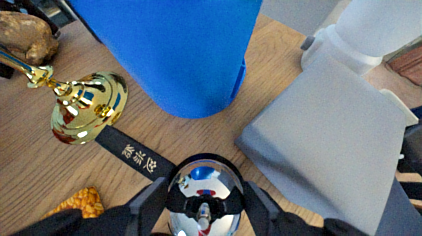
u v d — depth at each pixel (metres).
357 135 0.067
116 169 0.116
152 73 0.067
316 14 0.324
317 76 0.084
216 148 0.129
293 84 0.080
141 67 0.064
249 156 0.117
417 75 1.183
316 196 0.058
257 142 0.075
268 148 0.068
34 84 0.086
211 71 0.070
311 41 0.155
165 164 0.112
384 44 0.096
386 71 1.306
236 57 0.069
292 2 0.352
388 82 1.222
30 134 0.125
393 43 0.092
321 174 0.057
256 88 0.163
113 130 0.122
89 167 0.115
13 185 0.101
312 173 0.057
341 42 0.122
